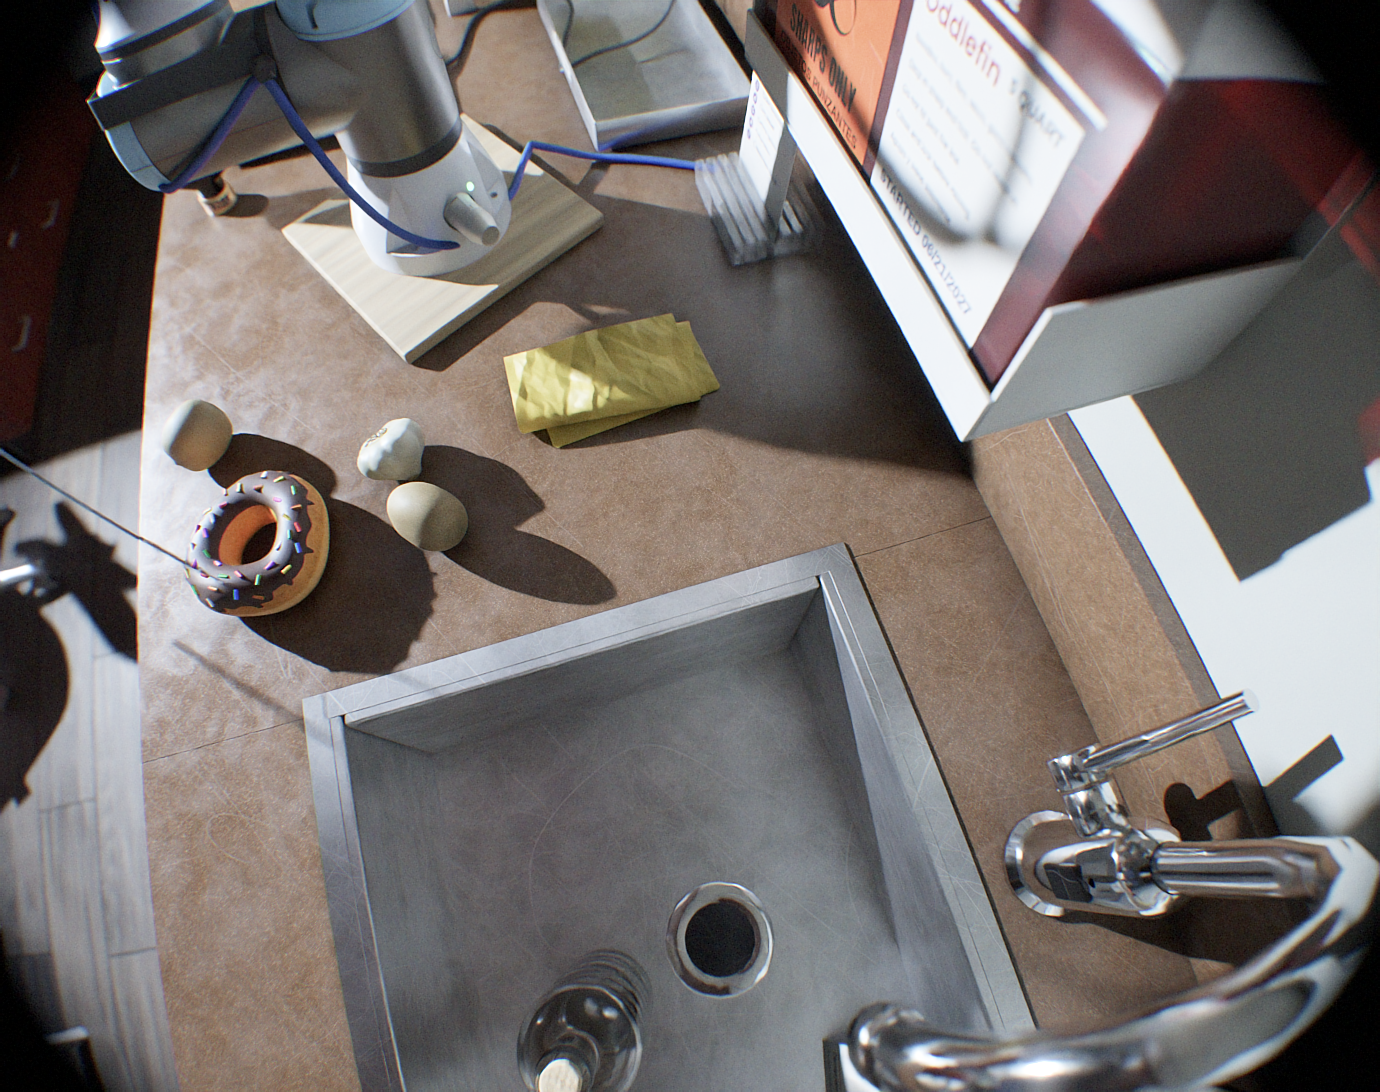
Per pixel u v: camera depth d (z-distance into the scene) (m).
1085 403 0.275
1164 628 0.330
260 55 0.371
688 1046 0.481
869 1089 0.437
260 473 0.451
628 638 0.436
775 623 0.500
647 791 0.552
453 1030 0.430
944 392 0.276
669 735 0.568
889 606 0.442
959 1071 0.154
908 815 0.399
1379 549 0.218
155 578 0.459
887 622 0.438
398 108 0.427
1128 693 0.367
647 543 0.461
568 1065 0.316
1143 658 0.348
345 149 0.461
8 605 1.412
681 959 0.504
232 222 0.590
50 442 1.577
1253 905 0.298
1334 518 0.235
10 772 1.268
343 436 0.498
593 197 0.584
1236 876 0.221
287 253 0.571
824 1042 0.478
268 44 0.375
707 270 0.550
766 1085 0.470
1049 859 0.339
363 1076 0.344
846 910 0.515
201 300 0.555
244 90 0.376
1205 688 0.318
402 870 0.438
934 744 0.409
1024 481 0.414
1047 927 0.368
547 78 0.652
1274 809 0.294
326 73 0.391
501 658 0.432
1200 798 0.326
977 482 0.468
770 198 0.534
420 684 0.427
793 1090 0.468
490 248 0.547
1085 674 0.403
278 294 0.554
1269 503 0.264
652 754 0.562
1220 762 0.307
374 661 0.434
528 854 0.535
